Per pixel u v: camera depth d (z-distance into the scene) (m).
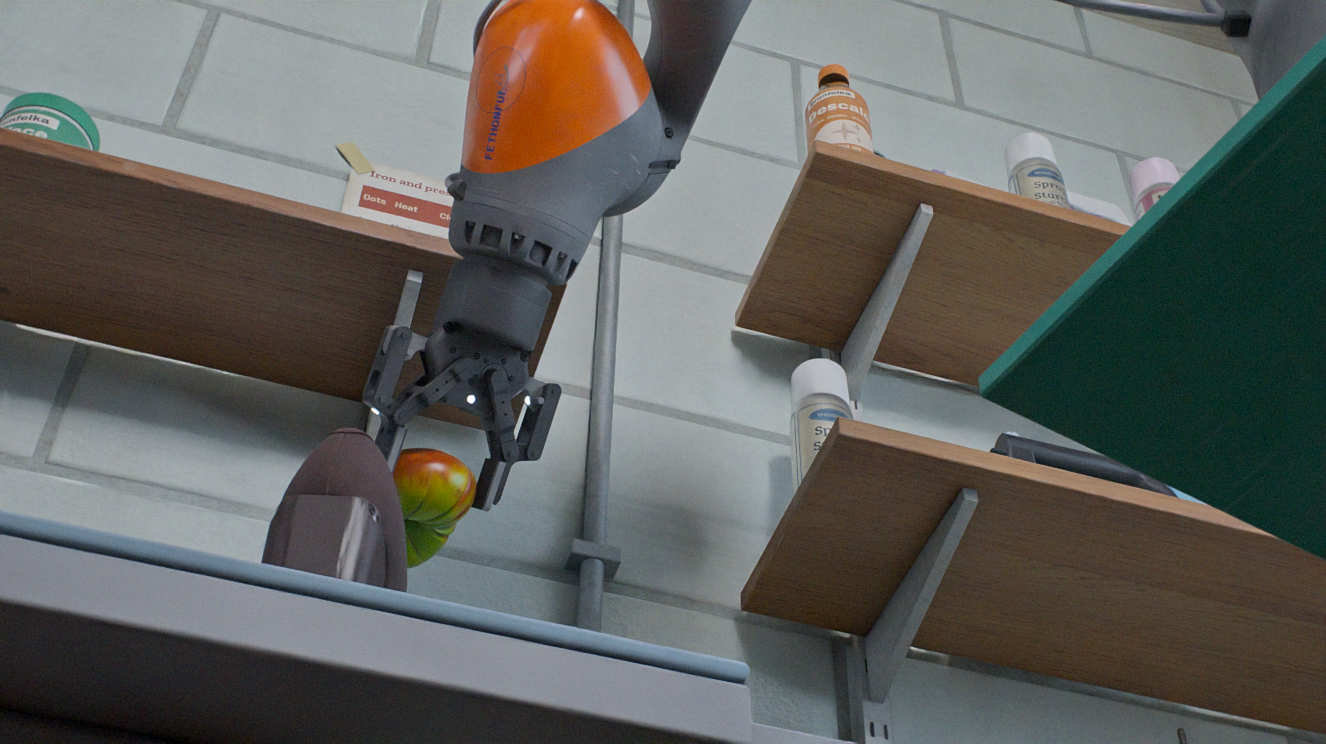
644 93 1.226
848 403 1.533
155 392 1.426
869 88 2.131
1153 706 1.539
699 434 1.598
